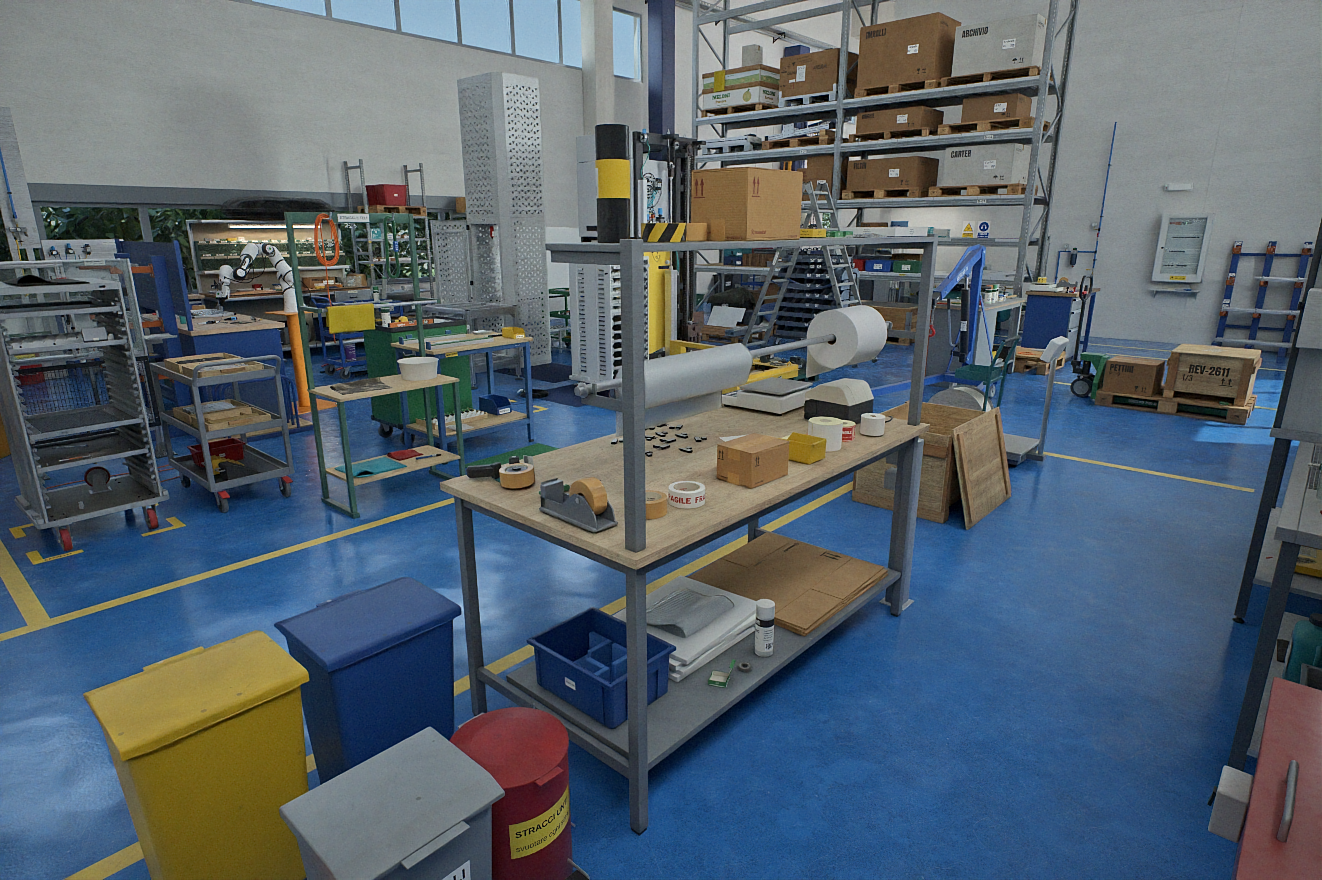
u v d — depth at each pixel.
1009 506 4.710
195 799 1.751
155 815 1.693
